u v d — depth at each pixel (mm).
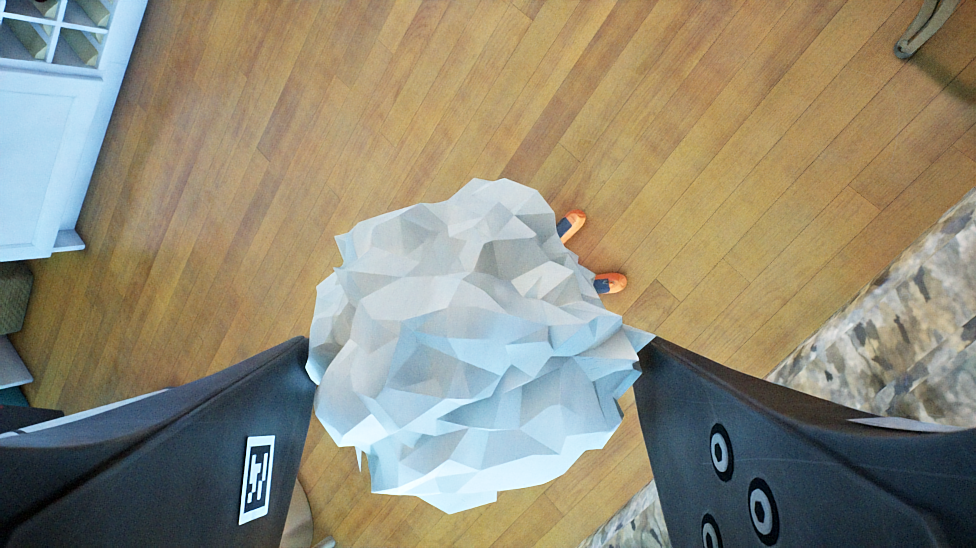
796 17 973
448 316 110
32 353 2456
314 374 136
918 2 894
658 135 1107
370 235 124
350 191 1497
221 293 1802
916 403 157
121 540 72
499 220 124
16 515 58
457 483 124
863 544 66
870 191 953
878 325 167
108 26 1705
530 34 1206
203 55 1705
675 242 1116
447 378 115
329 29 1464
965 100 881
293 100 1554
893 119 927
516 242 122
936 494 57
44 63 1658
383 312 113
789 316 1035
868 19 926
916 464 59
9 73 1600
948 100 891
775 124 1008
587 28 1147
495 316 111
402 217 118
